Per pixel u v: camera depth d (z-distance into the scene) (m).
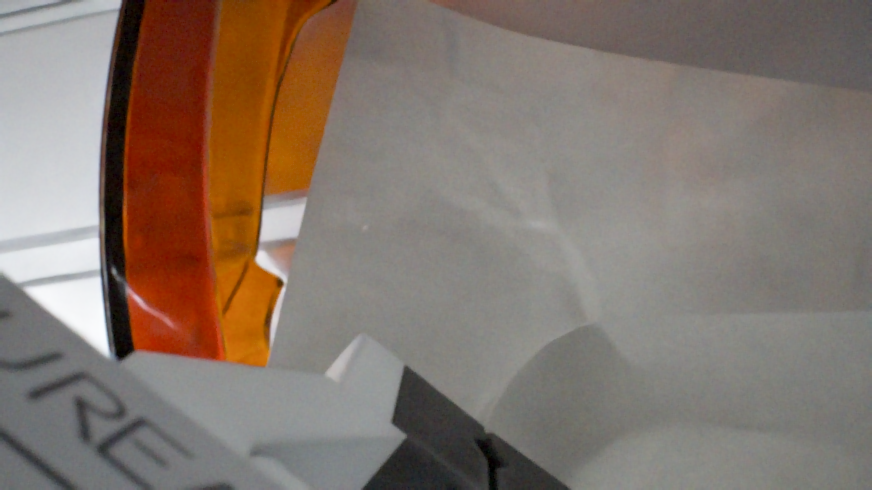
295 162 0.156
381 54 0.138
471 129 0.139
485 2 0.152
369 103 0.133
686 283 0.139
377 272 0.120
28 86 0.164
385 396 0.062
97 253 0.174
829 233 0.141
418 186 0.131
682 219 0.142
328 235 0.120
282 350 0.107
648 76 0.147
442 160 0.134
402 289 0.121
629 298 0.136
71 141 0.162
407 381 0.068
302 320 0.111
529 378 0.084
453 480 0.059
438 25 0.144
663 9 0.148
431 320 0.121
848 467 0.077
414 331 0.119
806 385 0.078
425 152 0.134
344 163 0.127
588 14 0.150
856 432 0.077
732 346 0.079
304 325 0.111
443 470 0.059
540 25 0.151
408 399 0.065
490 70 0.144
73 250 0.175
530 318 0.129
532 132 0.143
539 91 0.146
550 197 0.139
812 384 0.077
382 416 0.058
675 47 0.148
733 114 0.145
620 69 0.147
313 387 0.053
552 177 0.141
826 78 0.144
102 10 0.175
